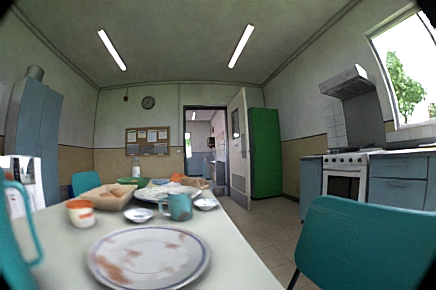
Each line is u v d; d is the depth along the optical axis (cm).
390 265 5.8
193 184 89.7
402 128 68.0
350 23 93.0
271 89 335.2
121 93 319.2
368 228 13.3
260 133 305.1
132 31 158.6
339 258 16.6
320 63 173.1
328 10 104.1
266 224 181.1
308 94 215.1
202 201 62.5
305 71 211.6
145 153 319.8
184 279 16.6
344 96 137.6
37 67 78.9
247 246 28.6
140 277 16.4
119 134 313.1
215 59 263.7
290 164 278.7
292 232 146.1
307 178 154.2
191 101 346.4
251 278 18.0
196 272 18.5
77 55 162.3
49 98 111.7
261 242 137.4
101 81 276.4
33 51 72.3
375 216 12.8
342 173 105.4
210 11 144.5
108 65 225.7
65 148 193.3
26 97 69.4
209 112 633.5
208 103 352.6
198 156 757.9
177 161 331.7
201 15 151.1
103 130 306.0
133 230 31.9
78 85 217.3
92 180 93.0
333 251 18.7
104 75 256.0
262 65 280.9
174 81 338.5
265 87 363.1
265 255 112.3
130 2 105.6
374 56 80.4
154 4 119.8
